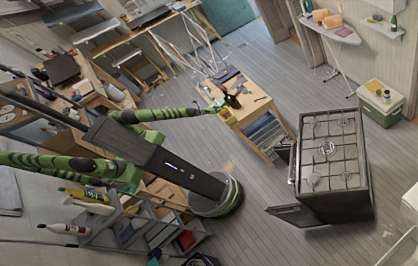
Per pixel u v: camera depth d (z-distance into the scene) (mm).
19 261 892
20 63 1914
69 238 1157
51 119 1360
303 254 2123
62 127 1547
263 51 3316
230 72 1944
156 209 2210
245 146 2598
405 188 2393
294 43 3383
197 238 2067
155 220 1527
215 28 3356
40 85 1523
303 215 1752
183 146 2610
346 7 2013
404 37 1826
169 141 2645
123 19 2420
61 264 1023
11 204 1020
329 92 2933
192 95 2962
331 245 2159
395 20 1653
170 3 2668
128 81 2810
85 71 1966
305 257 2112
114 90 2491
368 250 2144
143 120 1138
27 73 1880
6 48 1936
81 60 2046
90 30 2254
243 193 2362
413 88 2241
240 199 2266
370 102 2403
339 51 2451
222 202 2040
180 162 1554
